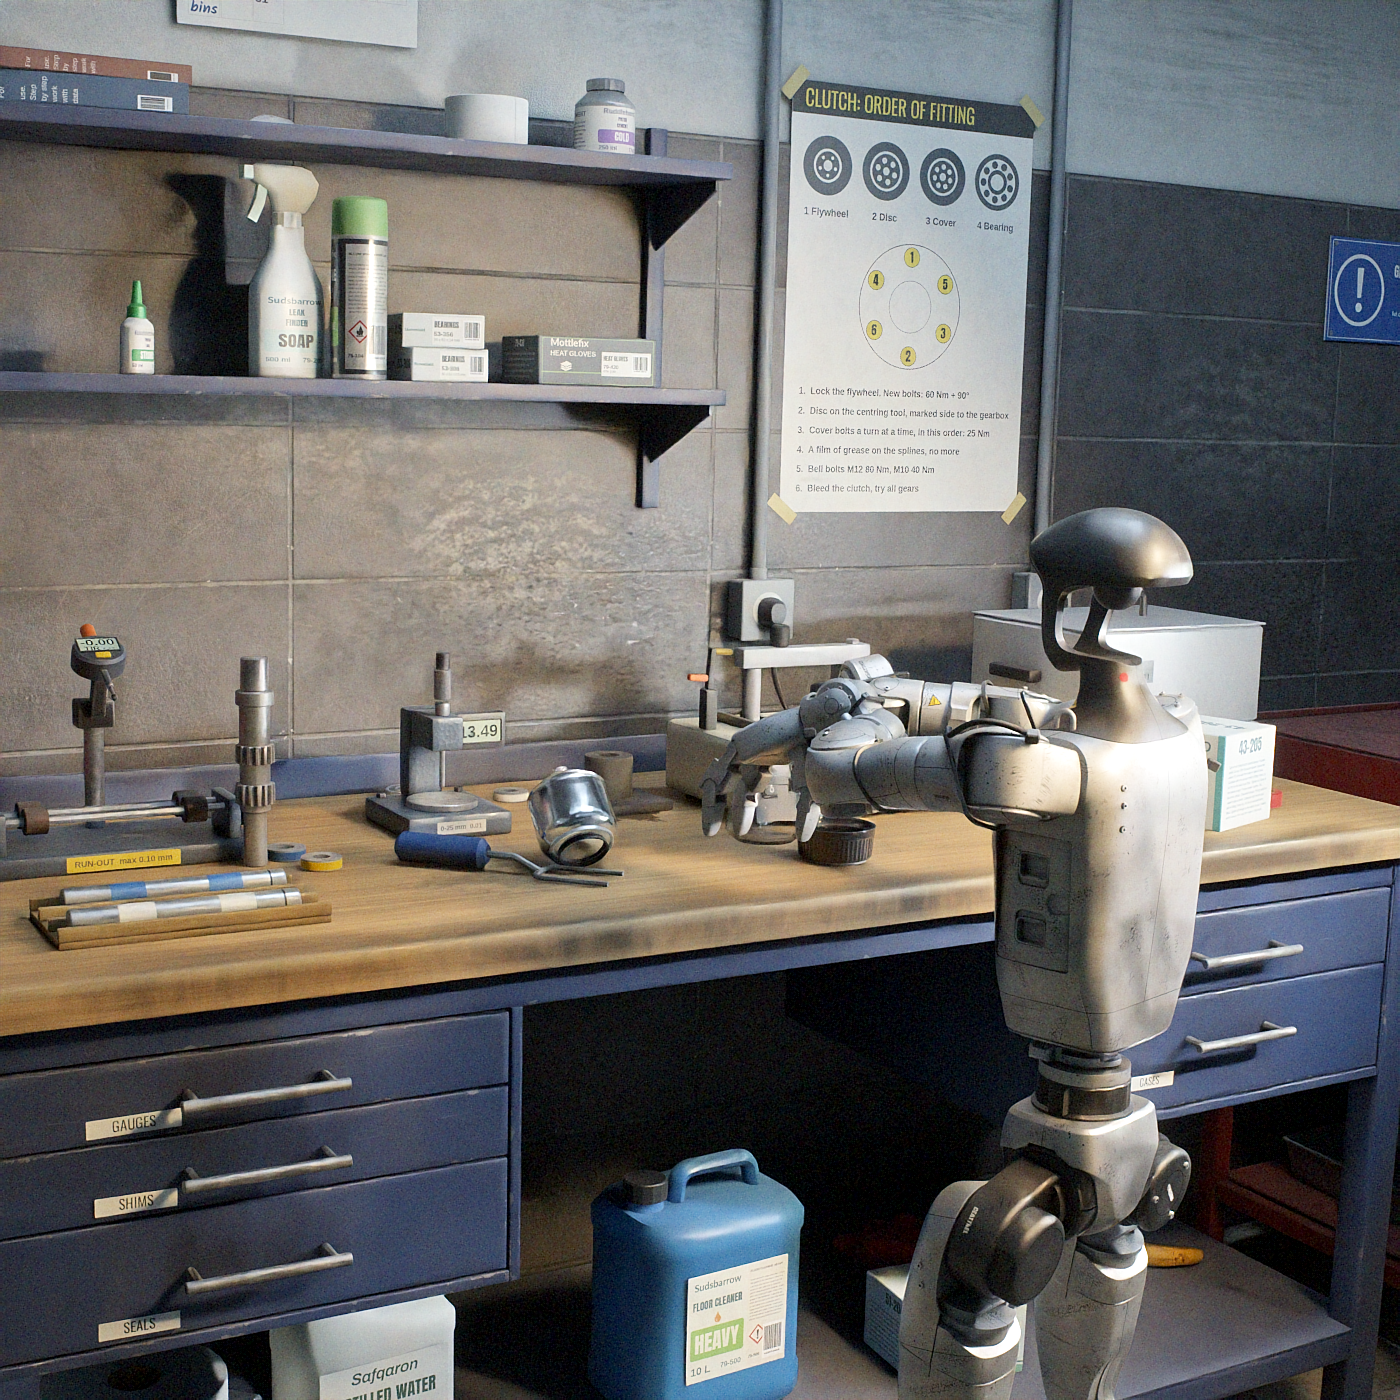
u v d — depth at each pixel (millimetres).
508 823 2351
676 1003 2873
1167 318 3138
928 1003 2517
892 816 2515
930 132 2869
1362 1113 2648
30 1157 1757
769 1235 2390
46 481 2336
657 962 2049
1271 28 3170
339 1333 2103
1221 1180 3302
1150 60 3058
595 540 2702
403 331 2363
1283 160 3222
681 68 2670
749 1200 2423
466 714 2404
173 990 1765
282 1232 1885
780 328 2795
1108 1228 1876
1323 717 3270
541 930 1941
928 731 2088
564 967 1996
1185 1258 2857
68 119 2101
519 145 2357
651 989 2849
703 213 2709
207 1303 1858
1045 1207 1828
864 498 2904
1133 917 1781
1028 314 3003
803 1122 3016
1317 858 2458
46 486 2336
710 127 2704
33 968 1761
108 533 2380
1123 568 1748
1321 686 3427
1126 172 3067
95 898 1920
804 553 2869
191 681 2457
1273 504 3309
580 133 2482
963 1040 2457
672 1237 2327
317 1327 2094
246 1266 1872
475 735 2412
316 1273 1909
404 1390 2155
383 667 2578
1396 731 3146
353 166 2461
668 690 2791
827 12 2767
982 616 2767
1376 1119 2632
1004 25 2916
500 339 2591
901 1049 2574
